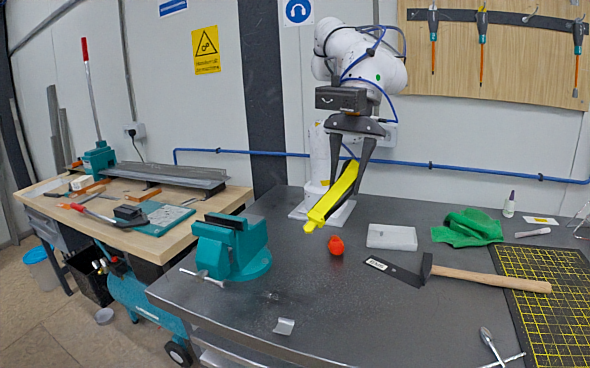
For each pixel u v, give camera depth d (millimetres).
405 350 412
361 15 842
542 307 432
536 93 693
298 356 434
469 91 784
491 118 797
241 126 1187
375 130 448
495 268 569
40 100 1903
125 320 1527
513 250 619
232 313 517
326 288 575
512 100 735
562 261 544
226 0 996
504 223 752
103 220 922
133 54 1286
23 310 1484
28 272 1900
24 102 2081
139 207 961
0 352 1120
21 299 1583
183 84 1227
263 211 932
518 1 617
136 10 1179
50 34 1552
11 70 2043
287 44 978
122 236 860
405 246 673
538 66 662
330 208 459
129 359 1262
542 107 711
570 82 631
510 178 833
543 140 743
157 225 899
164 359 1286
